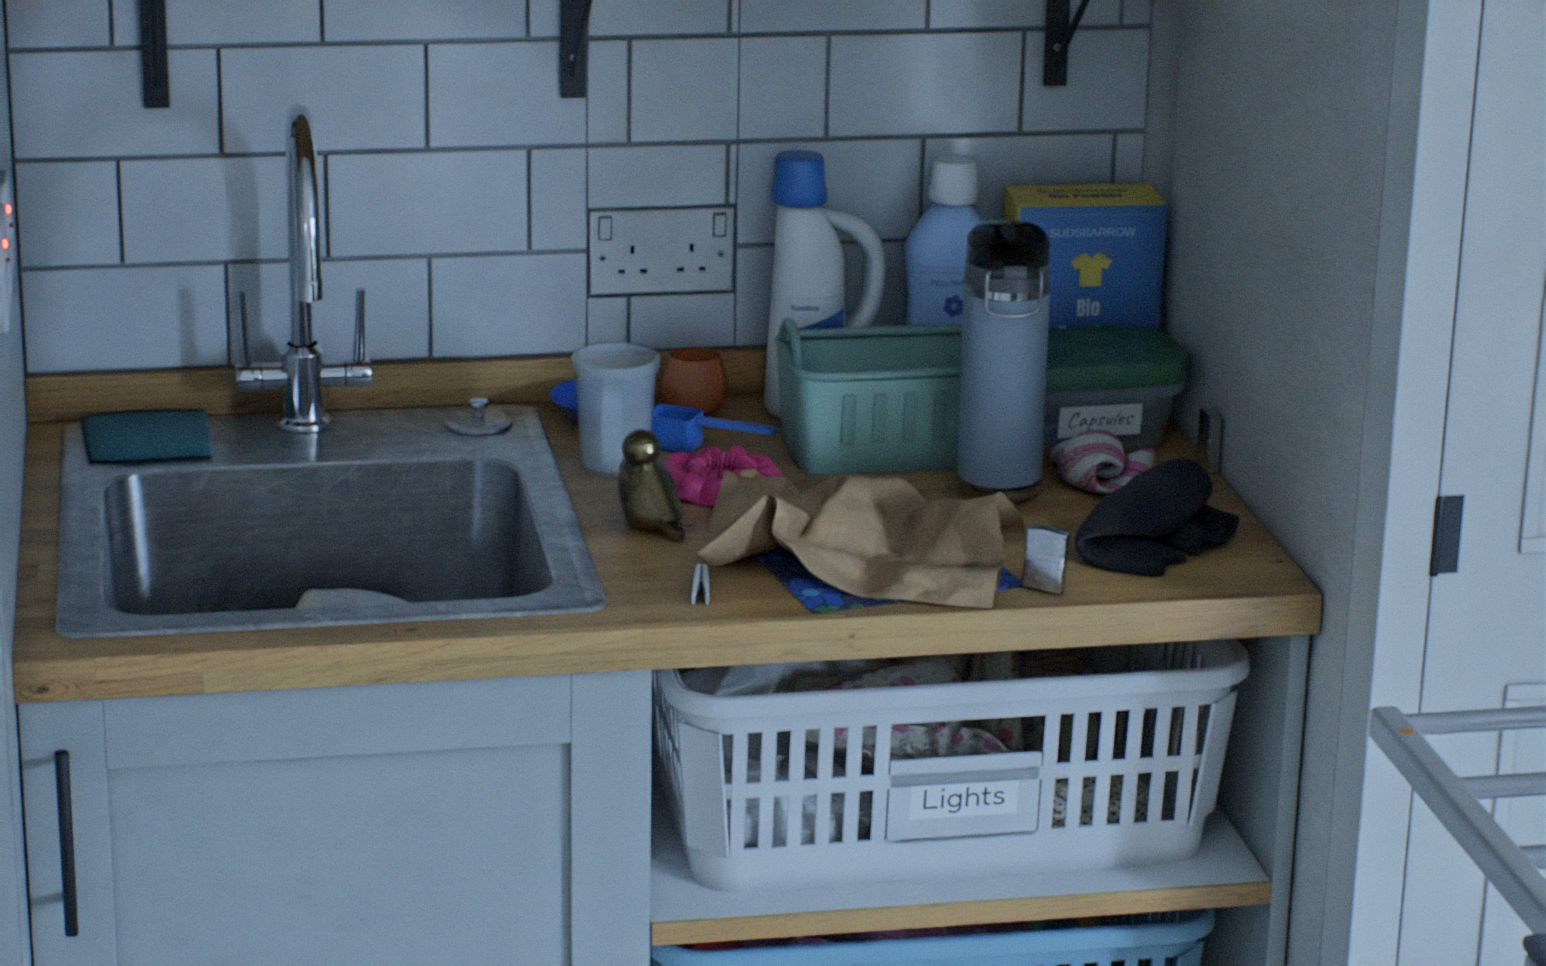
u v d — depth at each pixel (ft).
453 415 11.290
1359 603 9.783
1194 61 11.096
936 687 10.112
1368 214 9.573
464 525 11.050
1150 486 10.306
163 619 9.692
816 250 11.210
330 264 11.277
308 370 11.122
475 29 11.099
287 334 11.332
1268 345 10.483
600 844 10.002
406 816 9.891
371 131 11.151
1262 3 10.398
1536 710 6.042
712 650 9.778
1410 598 9.645
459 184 11.264
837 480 10.505
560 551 10.239
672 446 11.084
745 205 11.462
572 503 10.643
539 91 11.206
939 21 11.367
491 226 11.331
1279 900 10.477
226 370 11.310
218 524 10.904
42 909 9.758
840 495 10.339
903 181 11.533
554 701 9.824
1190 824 10.496
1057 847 10.455
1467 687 9.790
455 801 9.902
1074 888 10.386
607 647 9.717
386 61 11.082
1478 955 10.102
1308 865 10.326
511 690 9.788
